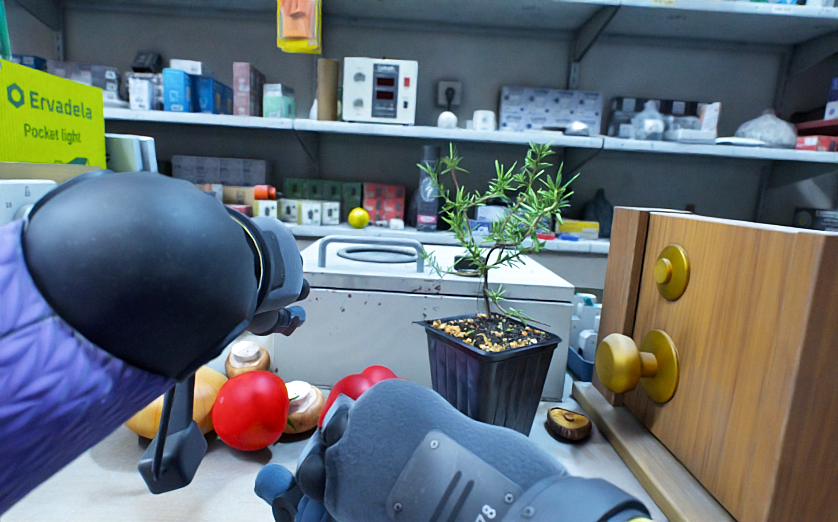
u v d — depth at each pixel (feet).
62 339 0.394
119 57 5.967
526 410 1.267
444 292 1.619
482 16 5.529
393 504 0.540
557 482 0.479
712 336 1.137
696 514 1.054
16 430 0.351
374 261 1.841
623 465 1.319
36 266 0.416
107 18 5.892
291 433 1.354
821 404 0.858
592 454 1.364
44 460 0.378
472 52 5.951
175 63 5.053
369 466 0.570
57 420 0.373
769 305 0.966
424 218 5.087
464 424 0.576
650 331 1.398
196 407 1.224
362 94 4.923
